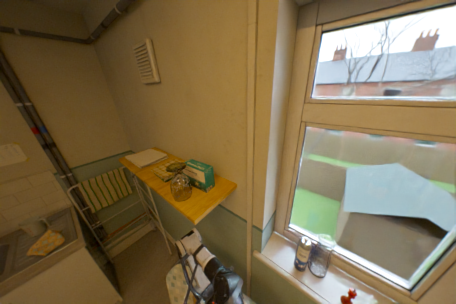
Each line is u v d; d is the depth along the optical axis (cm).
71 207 136.3
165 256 177.3
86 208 139.9
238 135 58.3
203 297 61.8
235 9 42.6
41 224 112.0
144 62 78.6
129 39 86.0
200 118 69.7
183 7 53.9
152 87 88.3
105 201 151.2
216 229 99.5
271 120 48.2
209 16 48.5
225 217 86.5
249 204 66.2
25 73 104.3
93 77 131.9
